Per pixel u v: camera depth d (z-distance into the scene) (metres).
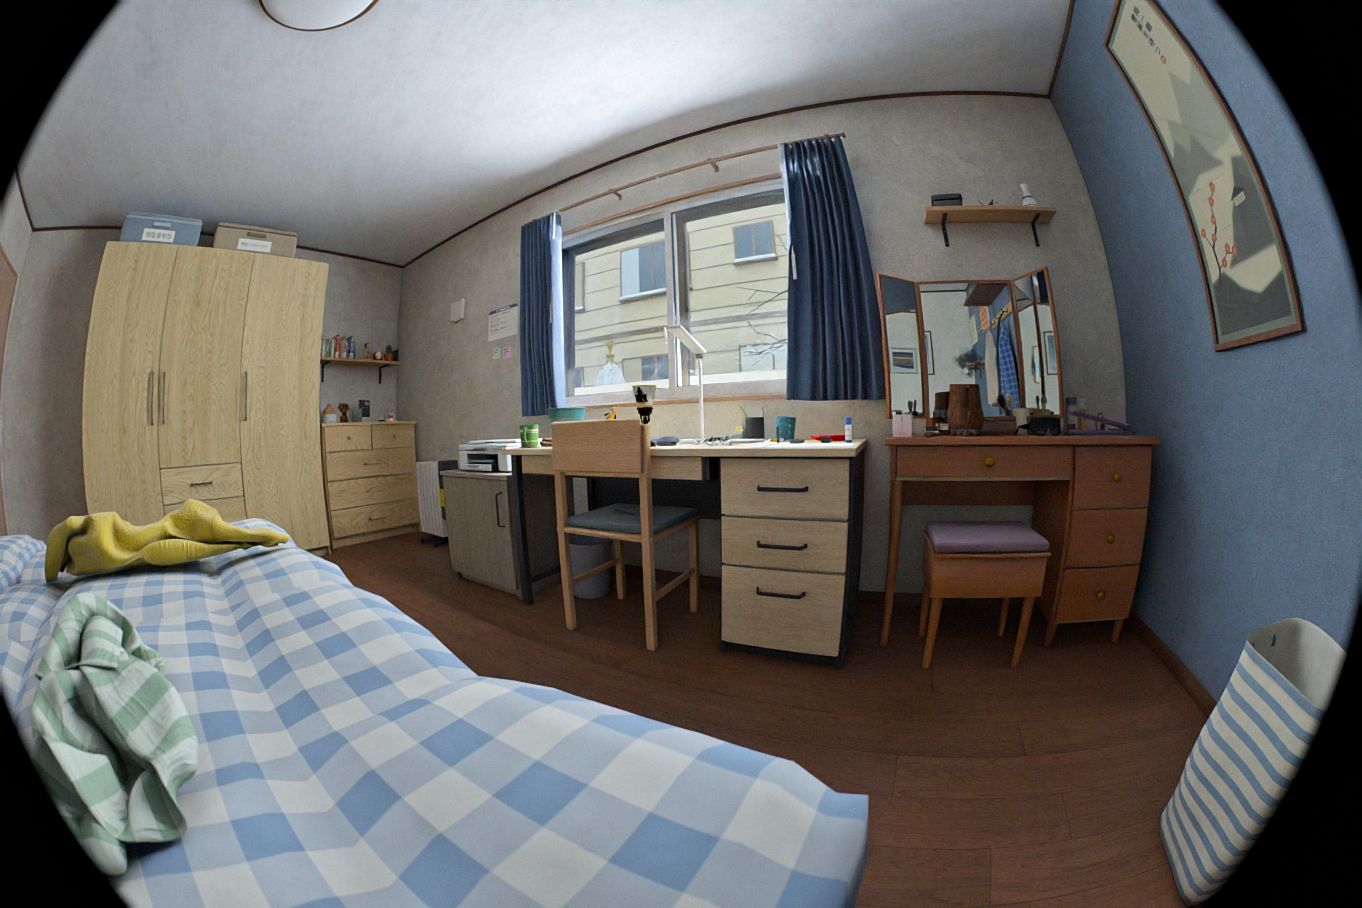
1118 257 0.989
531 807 0.173
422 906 0.099
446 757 0.205
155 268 1.123
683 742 0.238
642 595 2.004
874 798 0.657
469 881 0.117
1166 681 0.556
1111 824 0.283
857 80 1.413
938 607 1.116
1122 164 0.731
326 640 0.332
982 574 1.043
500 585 1.960
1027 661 0.999
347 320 2.954
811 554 1.244
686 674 1.288
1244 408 0.388
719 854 0.145
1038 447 1.046
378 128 1.500
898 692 1.040
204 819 0.069
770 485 1.296
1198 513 0.610
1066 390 1.271
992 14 0.737
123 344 1.008
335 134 1.412
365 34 0.865
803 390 1.727
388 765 0.187
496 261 2.717
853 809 0.178
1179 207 0.499
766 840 0.154
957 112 1.325
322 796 0.151
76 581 0.195
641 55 1.357
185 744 0.093
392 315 3.349
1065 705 0.722
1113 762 0.437
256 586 0.425
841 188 1.562
